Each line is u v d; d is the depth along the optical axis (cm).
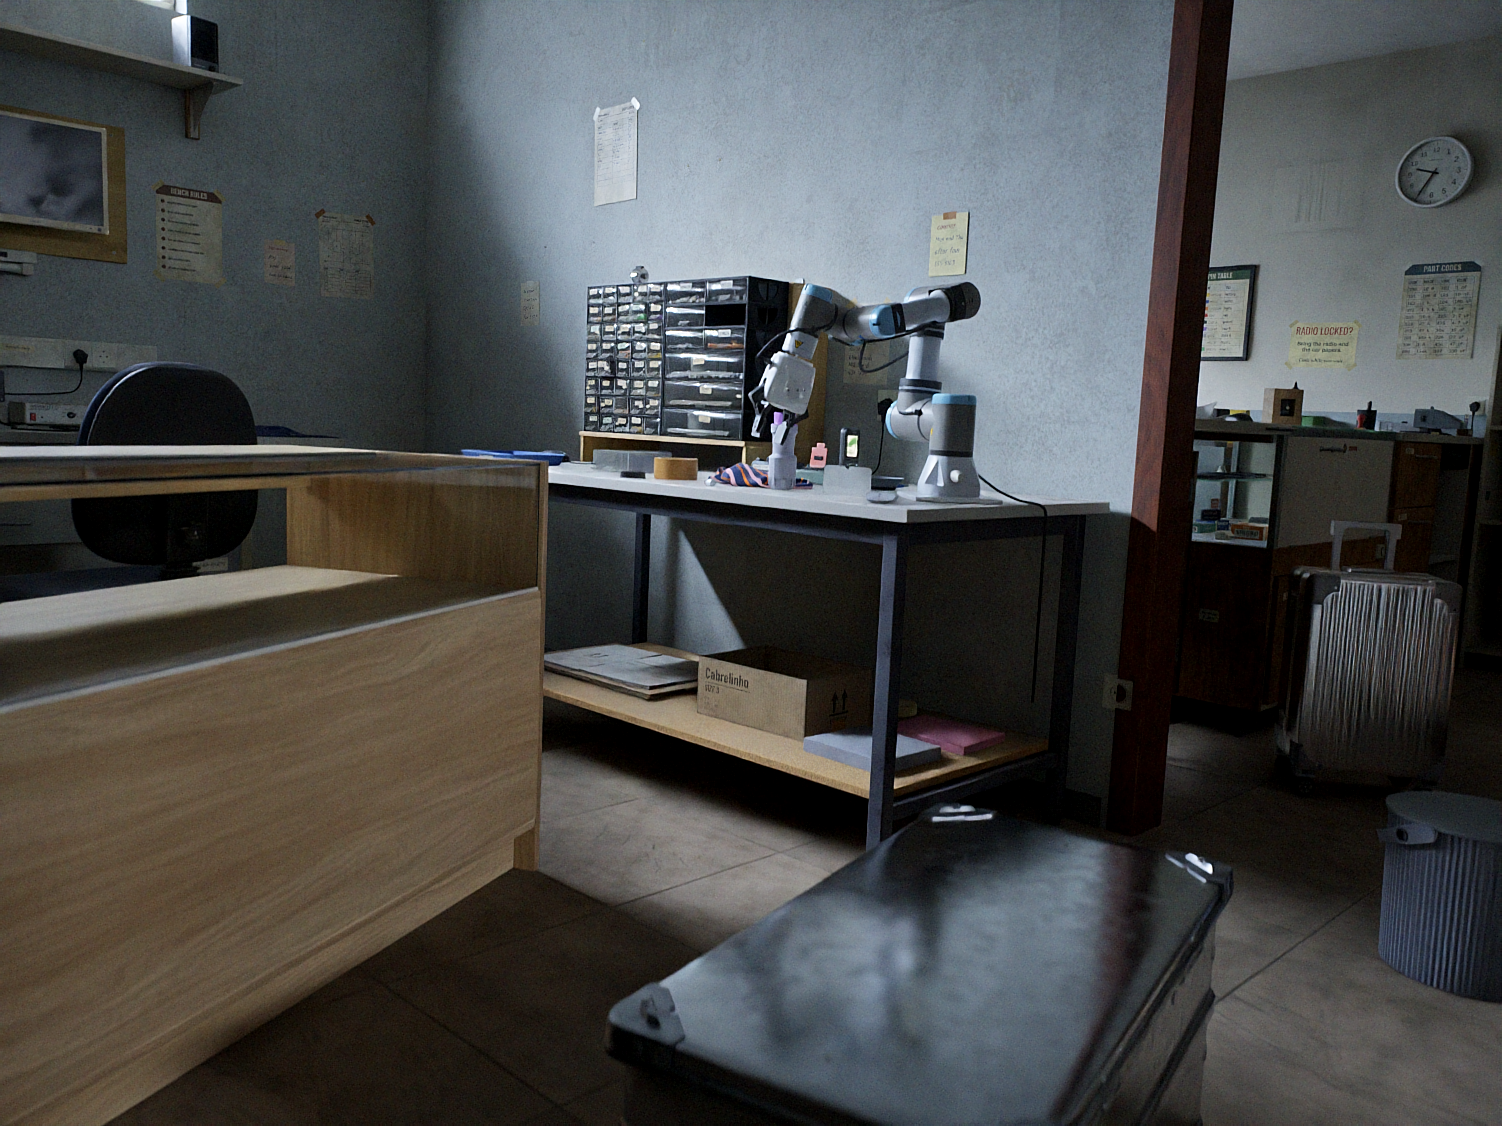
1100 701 278.8
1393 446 426.7
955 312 244.9
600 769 307.8
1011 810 289.5
